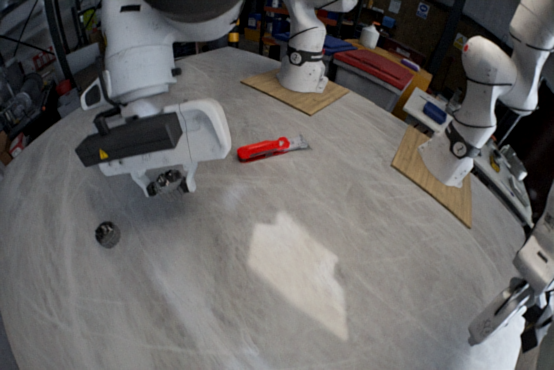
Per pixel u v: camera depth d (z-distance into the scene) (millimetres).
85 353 158
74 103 2004
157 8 99
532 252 86
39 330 141
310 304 264
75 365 136
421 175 442
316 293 275
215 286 269
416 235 345
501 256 308
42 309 169
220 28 176
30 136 1235
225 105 551
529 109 177
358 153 475
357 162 454
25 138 1145
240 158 408
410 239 339
